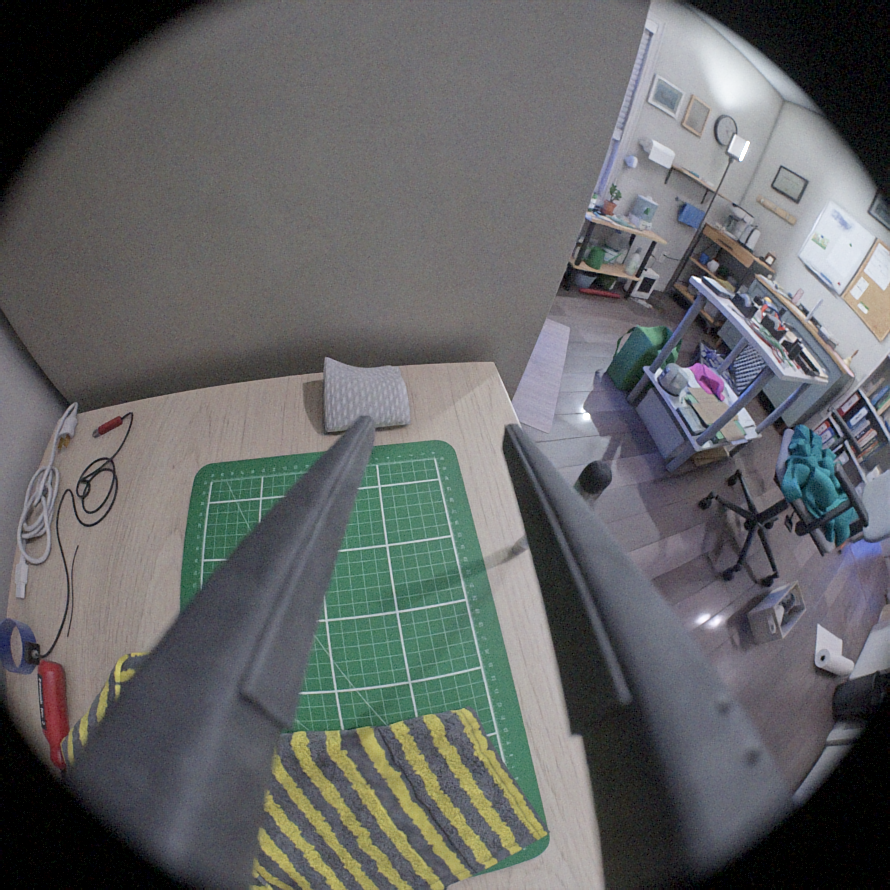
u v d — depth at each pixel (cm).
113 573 17.9
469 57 12.4
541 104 15.9
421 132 17.5
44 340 18.5
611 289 219.2
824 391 116.6
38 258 11.9
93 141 7.9
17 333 15.4
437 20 9.5
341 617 20.0
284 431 28.1
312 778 12.0
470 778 14.0
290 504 5.6
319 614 5.1
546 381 145.9
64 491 20.2
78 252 14.5
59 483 20.4
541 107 16.1
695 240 200.6
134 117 8.6
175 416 27.4
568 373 152.0
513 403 135.1
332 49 10.4
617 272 197.6
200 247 20.3
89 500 20.6
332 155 17.7
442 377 34.1
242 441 26.9
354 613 20.2
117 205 13.6
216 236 20.1
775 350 72.7
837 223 80.6
